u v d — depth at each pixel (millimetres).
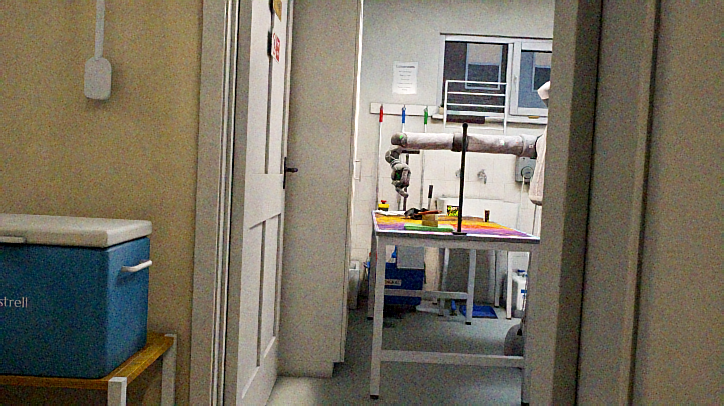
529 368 2784
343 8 2971
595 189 278
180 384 1842
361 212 5091
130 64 1798
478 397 2886
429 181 5076
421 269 4543
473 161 5066
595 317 271
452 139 3458
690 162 229
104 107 1804
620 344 245
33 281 1392
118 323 1480
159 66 1798
